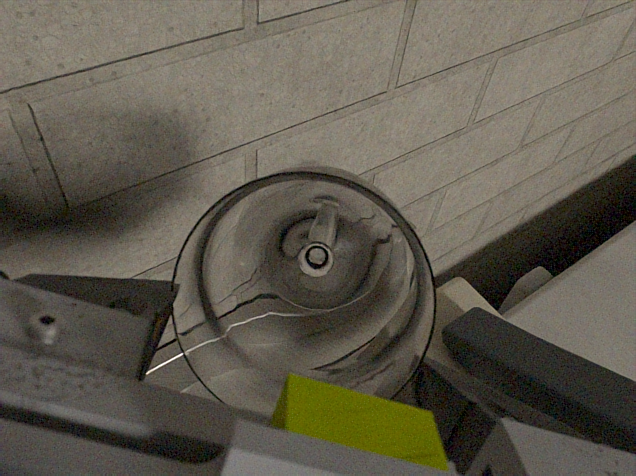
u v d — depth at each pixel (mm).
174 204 323
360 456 84
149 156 286
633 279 657
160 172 298
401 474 83
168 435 88
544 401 324
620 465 127
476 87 444
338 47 316
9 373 87
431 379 171
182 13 241
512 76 468
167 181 306
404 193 496
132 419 88
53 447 79
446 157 498
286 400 90
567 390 312
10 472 77
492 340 363
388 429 92
